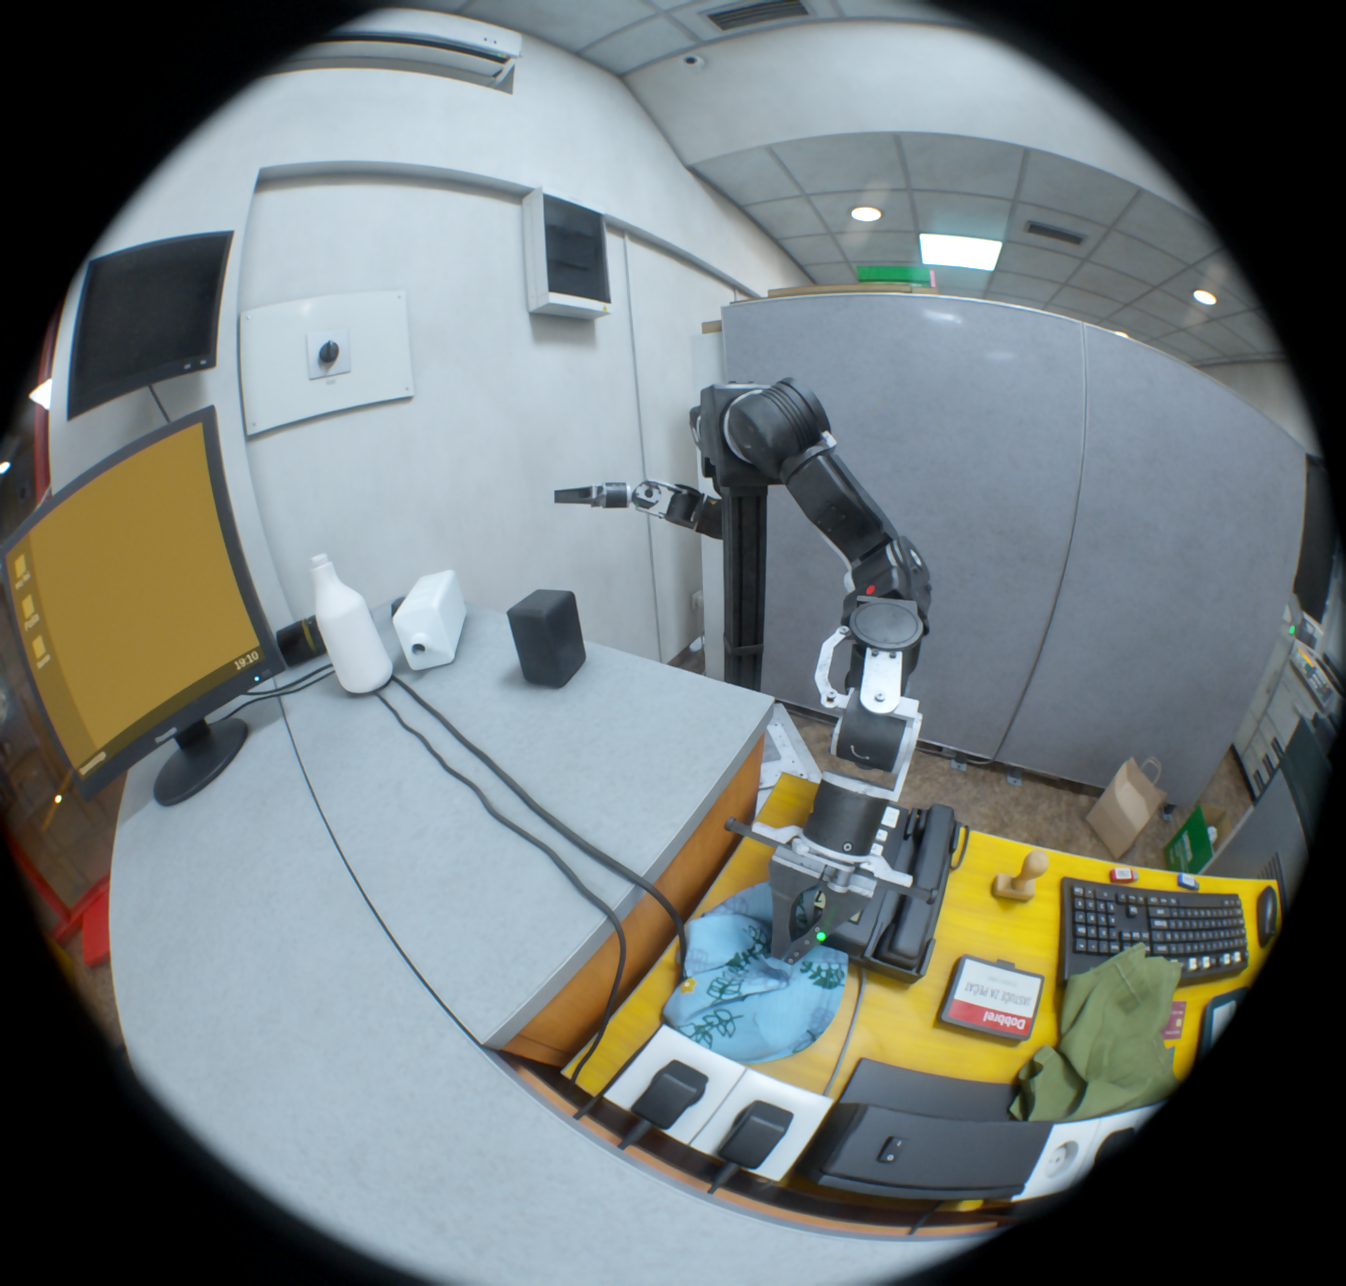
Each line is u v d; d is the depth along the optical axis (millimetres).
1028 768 1131
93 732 151
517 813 317
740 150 954
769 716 430
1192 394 302
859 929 278
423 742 400
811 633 1506
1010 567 971
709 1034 236
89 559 140
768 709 420
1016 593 986
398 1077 112
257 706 465
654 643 1931
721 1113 157
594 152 775
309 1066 92
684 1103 157
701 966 276
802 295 997
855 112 557
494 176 602
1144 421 488
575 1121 119
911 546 392
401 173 439
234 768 337
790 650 1593
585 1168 82
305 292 455
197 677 305
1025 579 951
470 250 725
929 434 967
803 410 401
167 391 269
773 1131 128
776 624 1581
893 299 822
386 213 492
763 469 465
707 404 557
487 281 810
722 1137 138
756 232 1757
